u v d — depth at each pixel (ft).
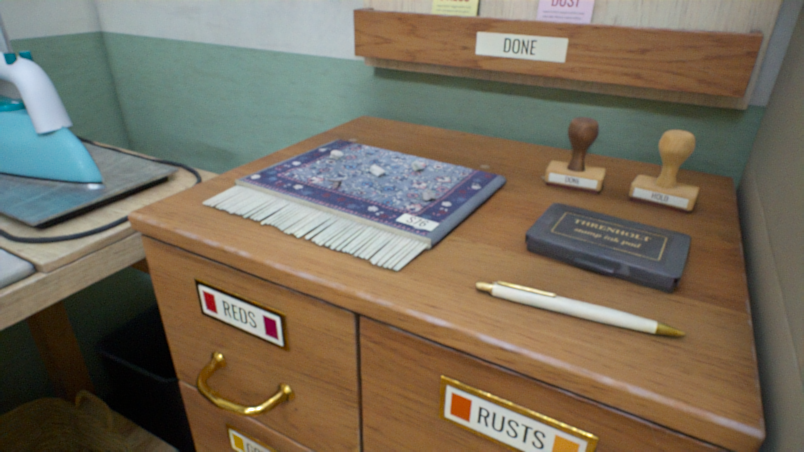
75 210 1.816
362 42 2.279
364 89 2.675
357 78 2.669
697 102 1.852
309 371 1.465
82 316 3.915
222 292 1.509
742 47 1.617
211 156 3.505
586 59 1.855
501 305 1.169
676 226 1.546
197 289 1.571
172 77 3.372
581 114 2.188
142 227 1.556
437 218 1.488
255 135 3.212
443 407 1.237
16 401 3.621
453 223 1.481
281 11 2.732
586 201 1.702
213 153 3.482
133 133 3.842
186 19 3.097
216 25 2.998
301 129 3.003
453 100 2.453
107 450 2.962
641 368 0.991
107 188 1.926
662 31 1.705
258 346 1.544
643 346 1.049
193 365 1.804
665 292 1.227
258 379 1.623
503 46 1.980
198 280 1.547
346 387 1.409
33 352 3.646
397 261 1.318
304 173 1.791
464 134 2.363
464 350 1.109
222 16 2.948
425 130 2.410
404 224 1.449
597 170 1.789
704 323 1.121
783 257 1.110
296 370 1.496
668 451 0.981
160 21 3.214
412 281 1.252
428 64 2.307
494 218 1.575
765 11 1.655
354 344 1.317
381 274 1.278
